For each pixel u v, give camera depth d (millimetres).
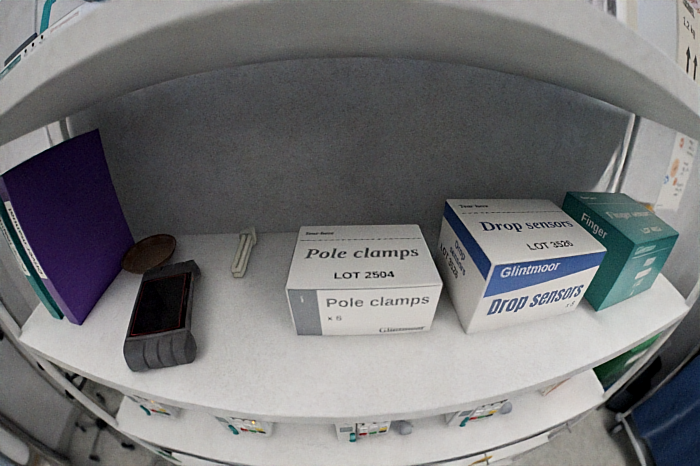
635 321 336
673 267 921
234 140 533
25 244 234
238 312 418
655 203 662
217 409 274
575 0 77
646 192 638
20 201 214
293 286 334
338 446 568
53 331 304
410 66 474
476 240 351
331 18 125
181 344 311
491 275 314
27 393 631
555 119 524
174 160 542
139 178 554
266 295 455
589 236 350
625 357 608
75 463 694
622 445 840
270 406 285
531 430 539
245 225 642
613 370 672
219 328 386
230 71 457
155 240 570
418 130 544
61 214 312
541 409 588
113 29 76
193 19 85
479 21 105
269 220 639
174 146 525
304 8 100
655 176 603
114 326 355
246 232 563
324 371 334
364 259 381
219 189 589
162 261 487
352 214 641
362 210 637
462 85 493
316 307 351
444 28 137
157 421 548
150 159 533
